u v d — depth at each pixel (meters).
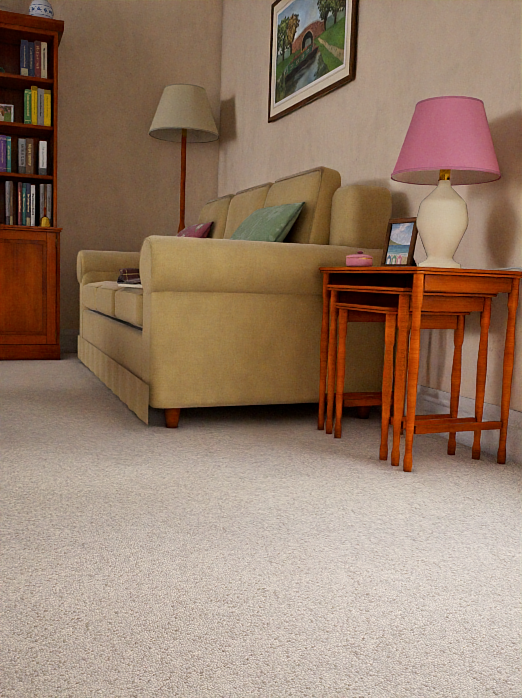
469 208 2.142
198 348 2.186
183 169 4.129
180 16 4.275
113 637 0.933
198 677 0.847
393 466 1.858
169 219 4.387
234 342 2.231
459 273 1.785
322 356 2.253
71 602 1.028
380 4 2.619
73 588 1.074
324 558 1.224
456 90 2.198
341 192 2.436
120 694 0.807
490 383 2.056
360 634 0.964
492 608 1.056
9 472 1.680
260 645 0.926
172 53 4.282
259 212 2.628
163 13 4.235
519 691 0.841
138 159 4.275
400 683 0.849
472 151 1.808
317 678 0.854
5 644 0.907
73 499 1.496
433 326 1.932
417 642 0.948
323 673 0.865
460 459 1.958
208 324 2.191
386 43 2.581
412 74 2.424
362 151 2.750
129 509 1.445
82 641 0.921
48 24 3.714
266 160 3.697
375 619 1.009
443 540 1.331
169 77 4.291
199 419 2.384
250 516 1.428
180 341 2.162
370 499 1.567
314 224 2.476
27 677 0.835
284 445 2.051
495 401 2.036
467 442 2.129
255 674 0.858
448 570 1.191
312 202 2.490
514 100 1.956
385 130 2.591
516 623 1.011
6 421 2.246
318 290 2.300
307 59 3.173
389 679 0.857
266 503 1.514
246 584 1.109
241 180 4.063
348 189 2.400
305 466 1.827
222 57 4.378
